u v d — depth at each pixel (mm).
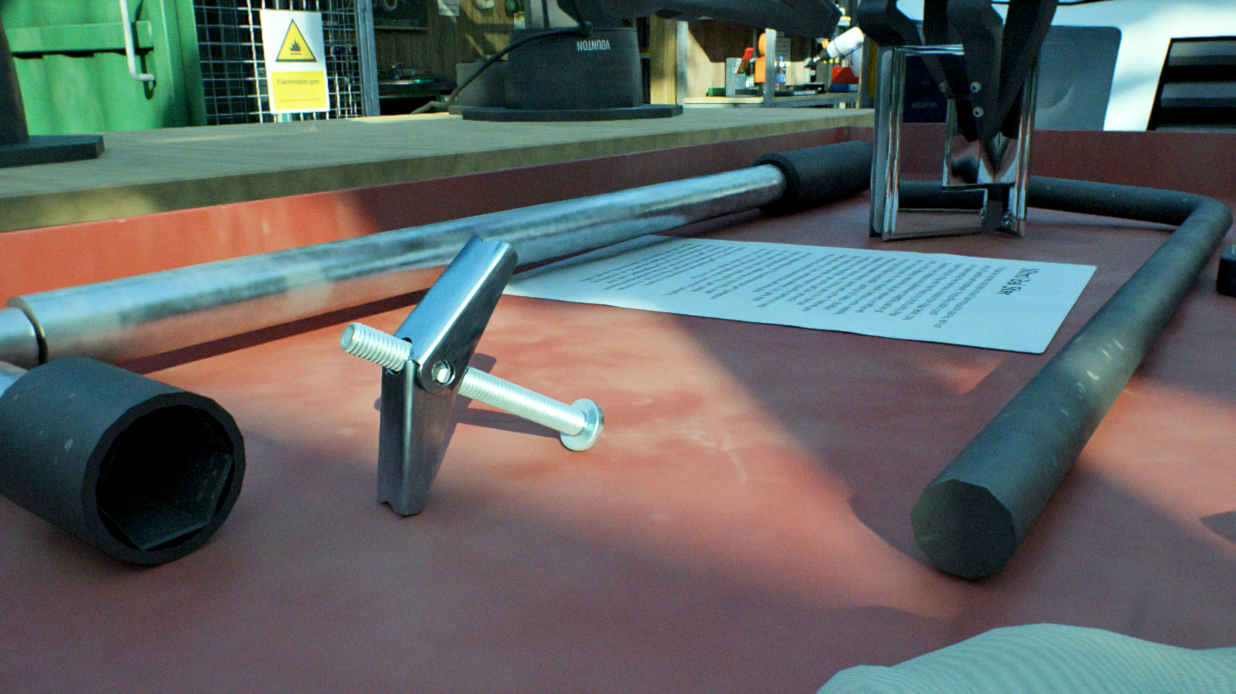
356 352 183
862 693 93
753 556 174
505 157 602
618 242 497
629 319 343
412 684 139
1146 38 1472
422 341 188
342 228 366
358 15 3299
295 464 220
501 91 1038
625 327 332
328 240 361
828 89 6156
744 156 600
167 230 311
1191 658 96
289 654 147
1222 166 578
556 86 929
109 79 2513
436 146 612
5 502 203
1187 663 95
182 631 154
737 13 347
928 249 463
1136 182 606
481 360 297
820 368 282
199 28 3452
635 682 139
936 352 296
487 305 193
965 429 233
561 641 149
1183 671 93
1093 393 210
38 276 282
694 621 154
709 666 142
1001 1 1628
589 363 292
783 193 564
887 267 416
